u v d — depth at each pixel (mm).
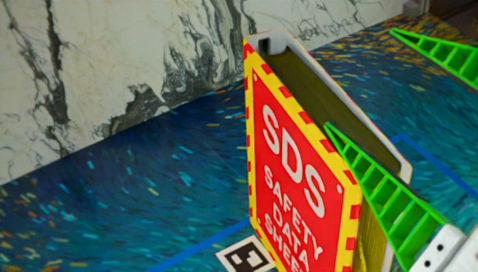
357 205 538
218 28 1070
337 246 608
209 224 903
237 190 953
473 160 982
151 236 888
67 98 966
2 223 910
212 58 1100
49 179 982
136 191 958
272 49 729
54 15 872
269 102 678
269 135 710
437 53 370
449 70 357
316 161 599
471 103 1095
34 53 886
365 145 572
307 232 680
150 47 1008
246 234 887
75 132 1011
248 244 872
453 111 1079
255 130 754
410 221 359
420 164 981
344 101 624
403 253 348
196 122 1079
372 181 381
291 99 616
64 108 973
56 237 889
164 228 899
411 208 350
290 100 618
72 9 885
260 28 1126
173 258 857
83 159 1017
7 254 863
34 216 921
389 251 619
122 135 1059
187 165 998
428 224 347
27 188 968
